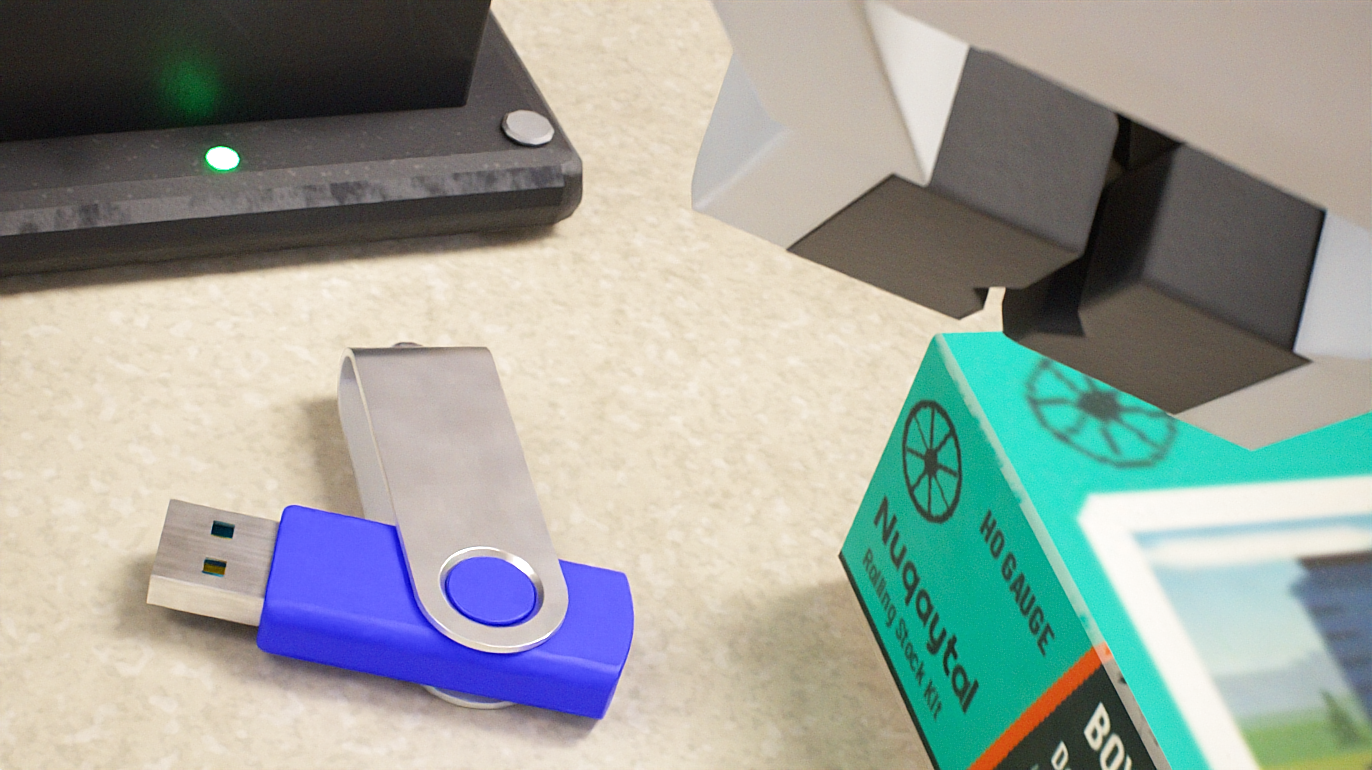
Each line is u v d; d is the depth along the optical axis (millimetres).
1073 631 246
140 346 299
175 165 307
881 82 97
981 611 263
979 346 272
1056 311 121
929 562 274
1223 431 125
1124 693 238
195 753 257
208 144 311
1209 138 75
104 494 280
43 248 297
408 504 276
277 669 268
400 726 266
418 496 277
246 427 294
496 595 269
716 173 118
